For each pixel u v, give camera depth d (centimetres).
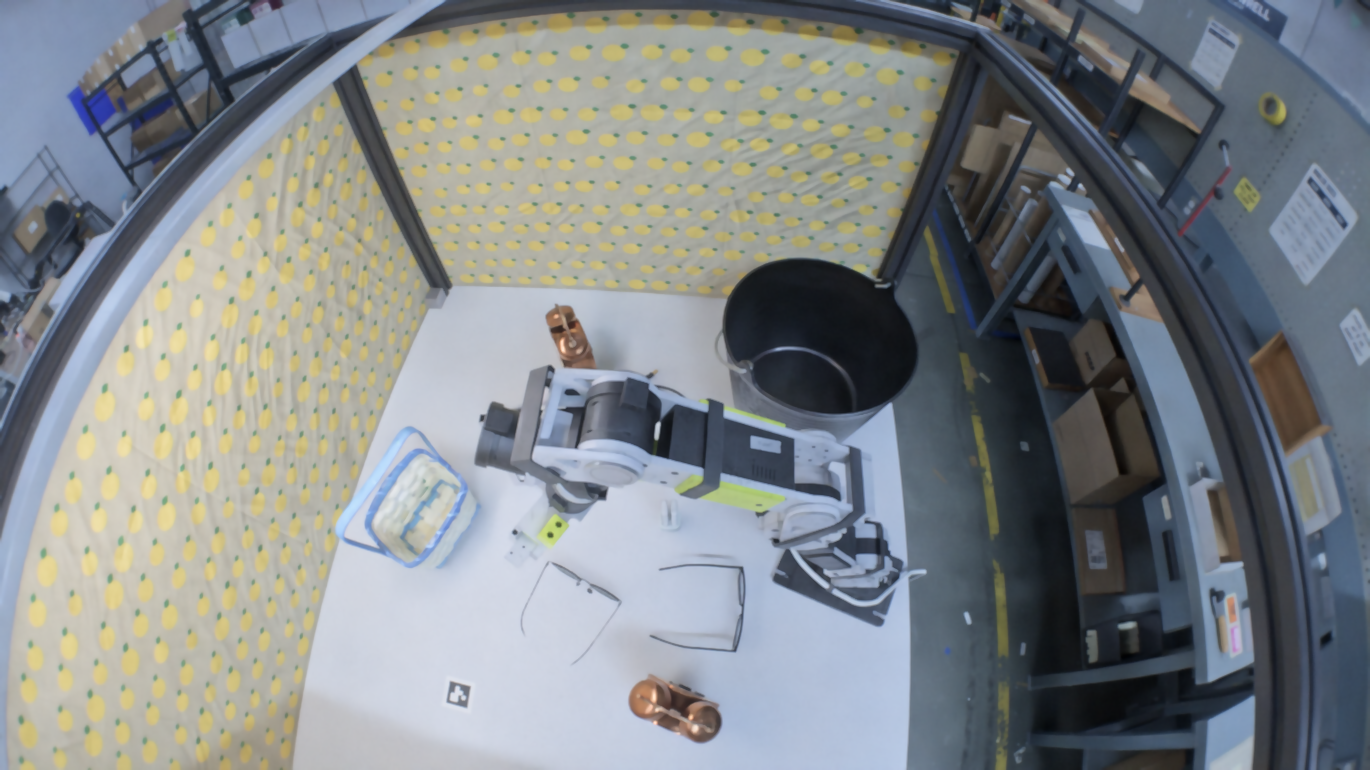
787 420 74.0
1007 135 203.0
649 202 88.9
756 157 77.8
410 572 78.2
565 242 99.7
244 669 51.7
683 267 103.0
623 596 77.0
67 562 24.5
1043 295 210.6
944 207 275.6
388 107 71.3
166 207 35.4
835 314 92.3
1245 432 16.8
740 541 81.6
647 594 77.1
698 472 37.1
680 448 37.7
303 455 71.0
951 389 204.0
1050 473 180.3
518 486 87.2
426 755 61.4
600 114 73.3
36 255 227.3
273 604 61.1
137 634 33.2
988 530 169.3
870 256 93.4
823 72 62.5
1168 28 103.3
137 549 35.9
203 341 47.9
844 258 95.0
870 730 63.8
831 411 93.9
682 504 85.3
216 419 51.3
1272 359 84.3
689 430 38.7
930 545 168.0
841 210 84.9
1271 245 81.0
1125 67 122.0
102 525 30.8
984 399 201.0
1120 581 127.4
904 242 84.1
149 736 29.6
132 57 183.6
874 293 83.8
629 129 75.5
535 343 104.1
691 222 92.2
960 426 194.1
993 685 137.6
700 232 94.1
